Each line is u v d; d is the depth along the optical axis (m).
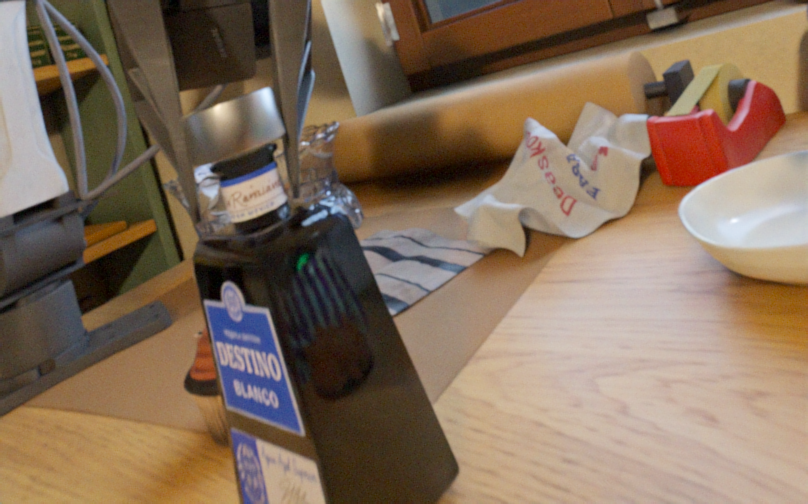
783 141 0.527
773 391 0.255
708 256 0.378
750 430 0.240
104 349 0.540
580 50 0.869
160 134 0.295
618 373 0.296
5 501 0.387
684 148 0.494
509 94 0.691
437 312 0.424
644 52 0.676
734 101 0.543
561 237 0.483
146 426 0.397
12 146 0.519
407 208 0.709
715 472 0.228
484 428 0.288
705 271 0.362
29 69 0.542
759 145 0.519
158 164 1.307
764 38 0.606
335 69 0.958
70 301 0.551
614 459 0.245
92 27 1.284
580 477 0.242
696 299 0.336
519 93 0.682
